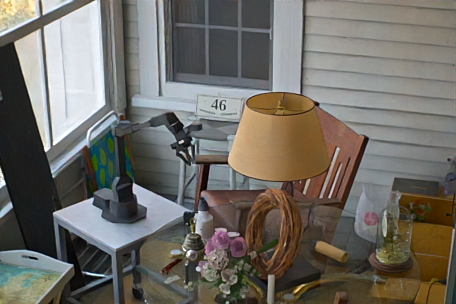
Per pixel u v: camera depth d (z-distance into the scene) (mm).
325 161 3010
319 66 4960
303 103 3104
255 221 3254
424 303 3939
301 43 4922
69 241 4377
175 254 3391
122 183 3803
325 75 4979
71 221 3808
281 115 2894
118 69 5239
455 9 4591
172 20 5162
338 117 5050
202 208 3471
